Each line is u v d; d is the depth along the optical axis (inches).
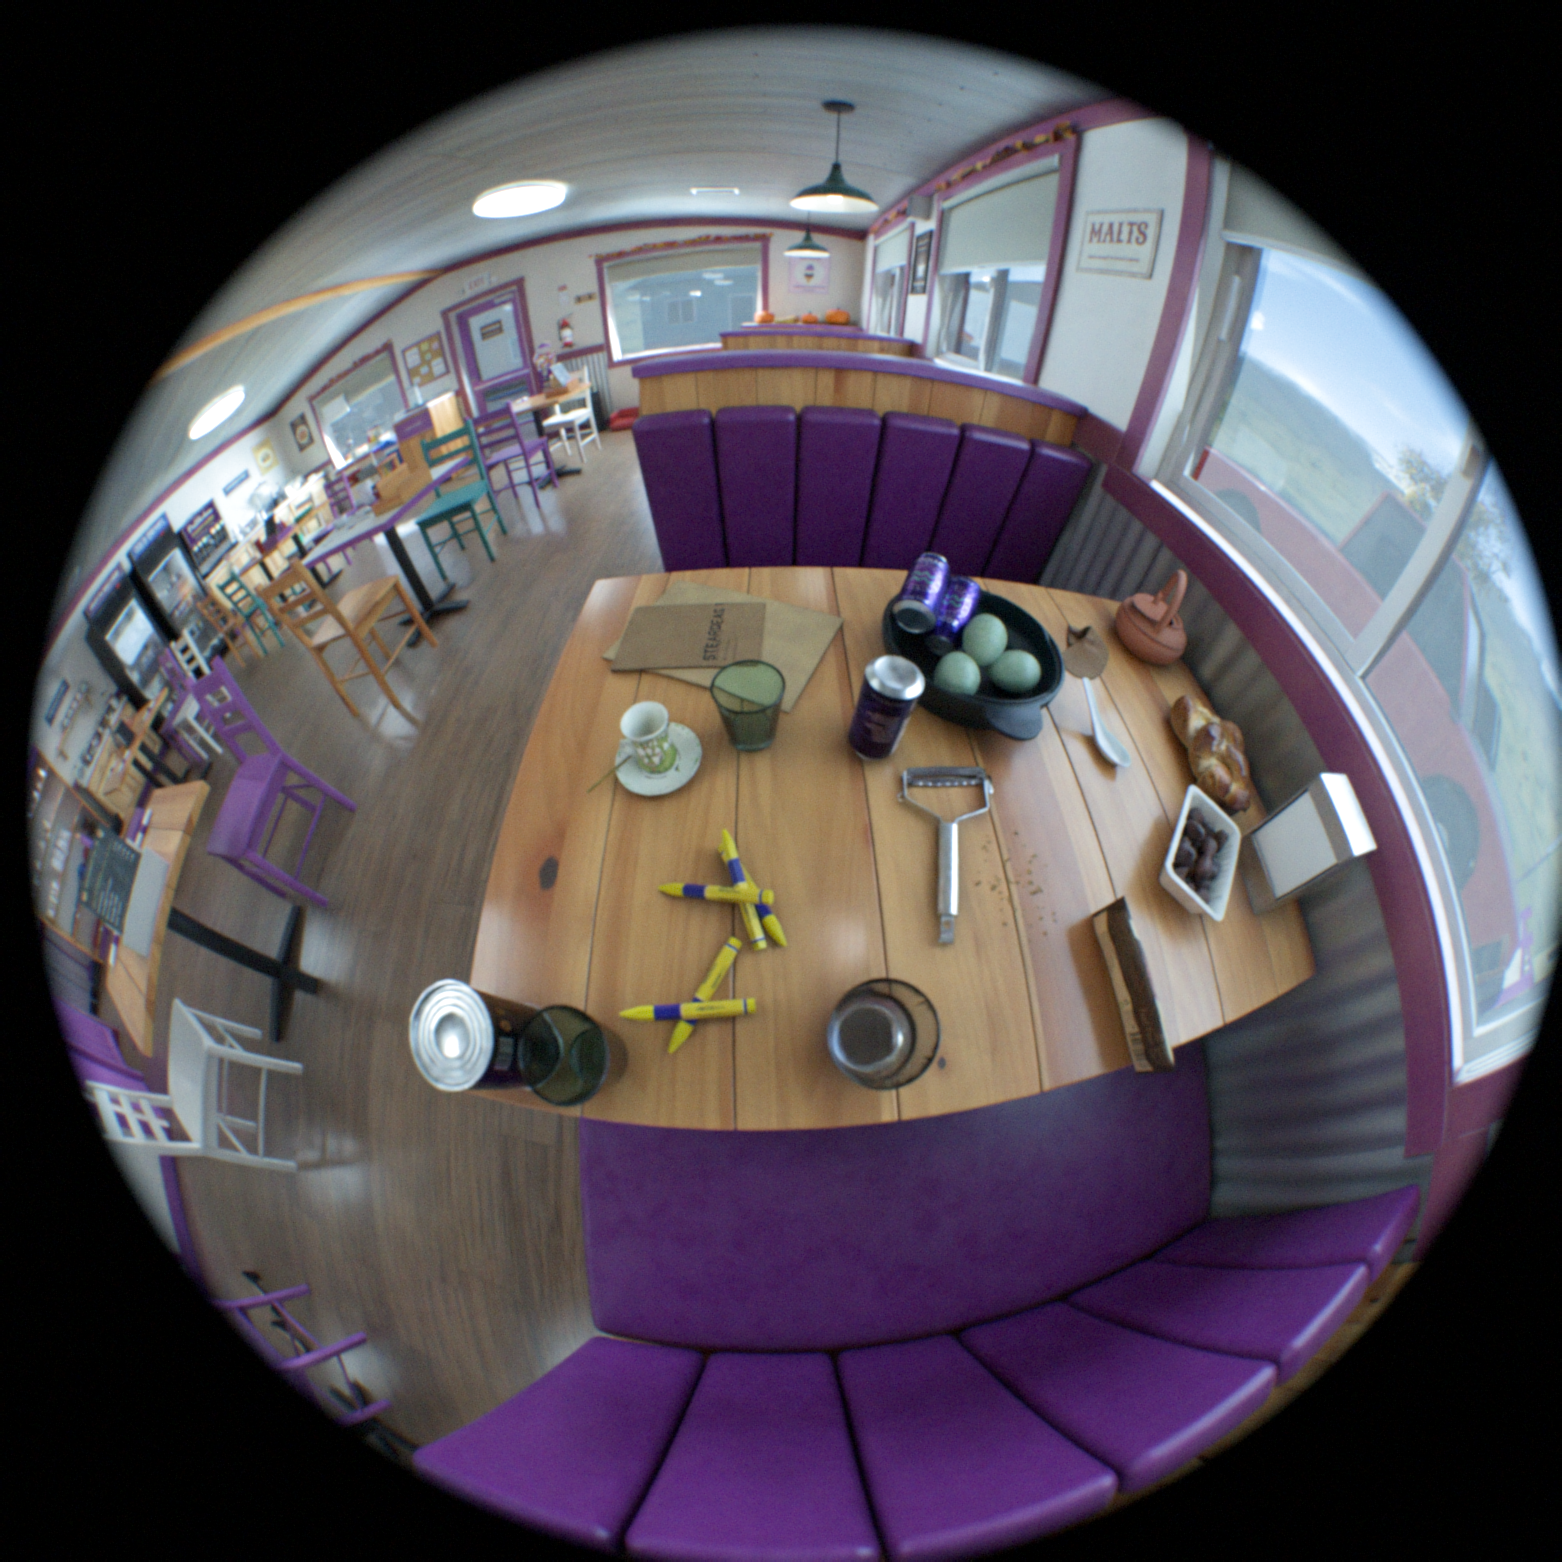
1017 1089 13.45
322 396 76.98
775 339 71.18
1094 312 22.09
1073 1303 13.17
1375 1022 8.93
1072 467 32.17
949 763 20.71
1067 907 17.11
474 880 46.65
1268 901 15.51
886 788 19.90
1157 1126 20.07
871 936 16.54
